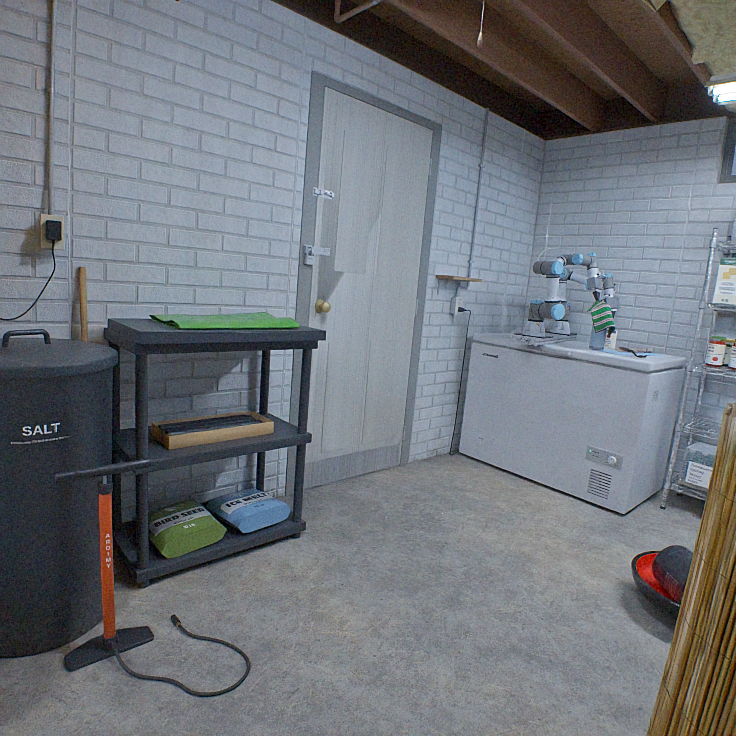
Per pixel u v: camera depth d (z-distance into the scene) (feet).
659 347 10.026
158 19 5.679
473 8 7.610
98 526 4.742
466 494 9.009
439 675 4.665
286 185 7.254
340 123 7.675
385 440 9.717
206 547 6.091
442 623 5.429
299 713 4.106
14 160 5.039
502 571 6.567
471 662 4.867
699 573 1.974
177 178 6.195
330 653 4.839
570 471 9.192
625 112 10.712
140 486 5.333
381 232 8.647
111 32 5.383
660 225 9.875
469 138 9.768
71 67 5.212
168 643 4.755
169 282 6.376
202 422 6.382
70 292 5.631
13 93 4.904
